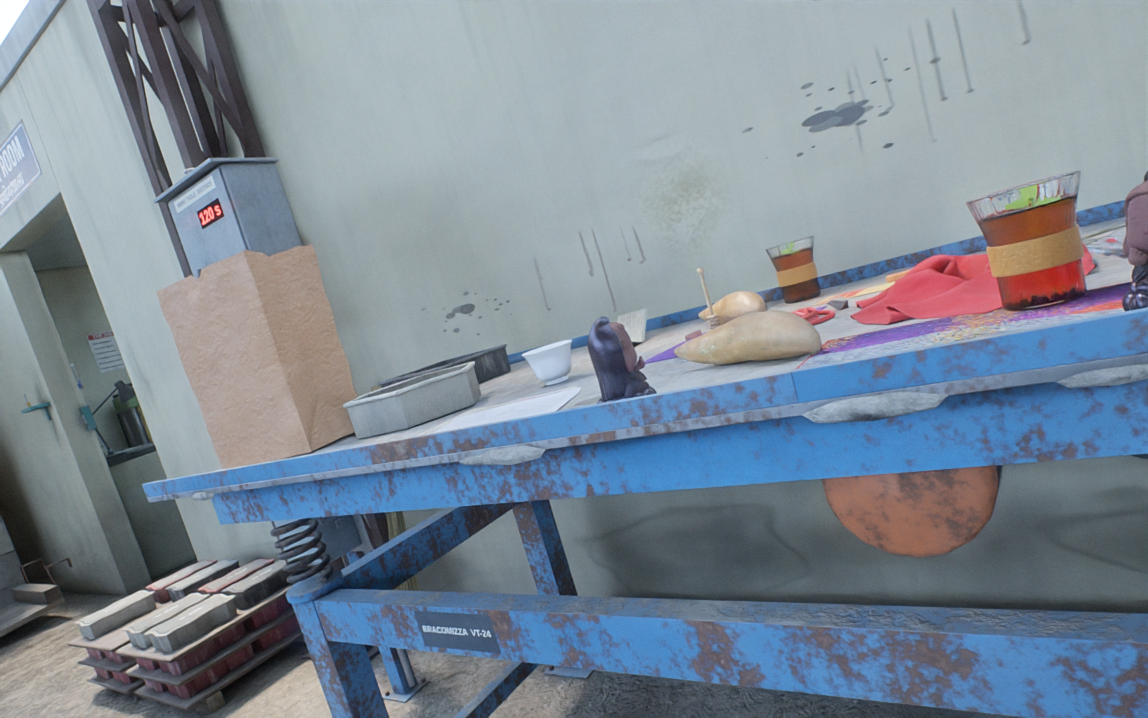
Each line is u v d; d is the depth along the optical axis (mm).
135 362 3210
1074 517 1271
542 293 1810
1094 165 1125
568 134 1645
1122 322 419
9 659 3471
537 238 1773
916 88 1233
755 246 1467
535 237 1775
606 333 701
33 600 4009
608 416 650
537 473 852
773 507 1602
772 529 1618
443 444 788
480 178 1824
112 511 4053
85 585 4414
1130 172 1103
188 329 1253
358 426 1174
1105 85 1093
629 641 836
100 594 4291
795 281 1242
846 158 1326
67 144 3026
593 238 1681
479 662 1997
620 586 1924
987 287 757
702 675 788
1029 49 1133
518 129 1719
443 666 2038
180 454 3200
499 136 1756
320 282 1277
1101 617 582
